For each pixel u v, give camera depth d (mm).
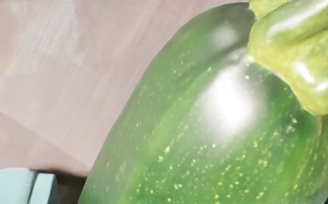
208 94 109
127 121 122
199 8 131
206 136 109
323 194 118
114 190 122
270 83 108
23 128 150
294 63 107
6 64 139
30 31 134
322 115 109
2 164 156
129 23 133
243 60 108
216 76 109
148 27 134
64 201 164
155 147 114
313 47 108
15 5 130
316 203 118
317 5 103
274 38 105
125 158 120
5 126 149
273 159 109
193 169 111
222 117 108
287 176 110
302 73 107
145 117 117
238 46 110
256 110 108
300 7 104
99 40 136
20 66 139
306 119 109
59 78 141
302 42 107
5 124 149
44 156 155
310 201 116
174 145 112
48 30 134
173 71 114
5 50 137
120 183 121
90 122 149
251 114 108
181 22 133
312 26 104
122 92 144
